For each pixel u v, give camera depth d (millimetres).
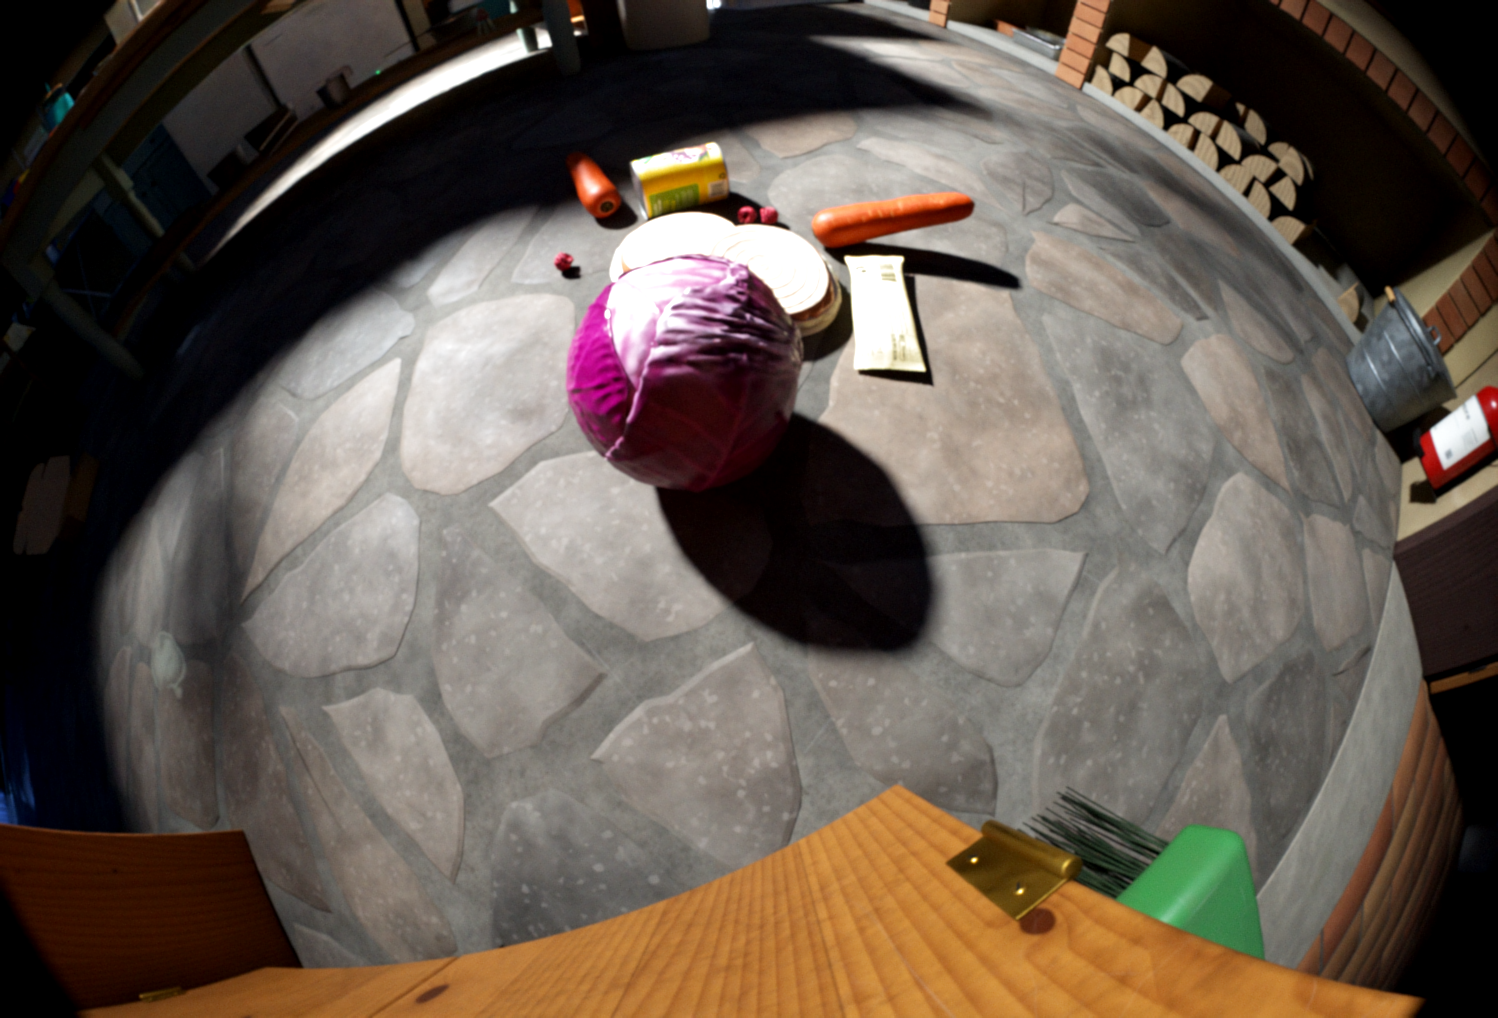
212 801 252
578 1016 100
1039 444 372
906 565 339
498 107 755
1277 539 327
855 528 353
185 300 701
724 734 302
